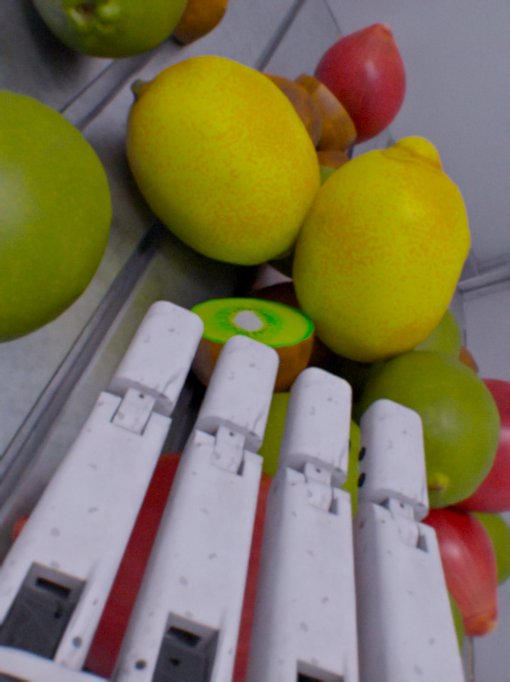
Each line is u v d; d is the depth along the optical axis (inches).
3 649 2.44
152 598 3.25
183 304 10.16
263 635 3.54
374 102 15.99
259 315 9.84
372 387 9.45
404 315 9.02
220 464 4.40
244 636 5.49
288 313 10.03
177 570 3.41
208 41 13.37
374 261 8.69
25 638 2.83
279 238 9.59
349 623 3.64
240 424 4.67
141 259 10.11
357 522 4.85
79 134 5.90
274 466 7.90
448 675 3.64
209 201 8.82
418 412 8.53
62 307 5.80
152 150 8.67
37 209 5.12
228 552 3.67
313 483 4.61
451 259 8.94
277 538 4.08
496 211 25.99
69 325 7.98
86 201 5.61
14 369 7.11
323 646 3.43
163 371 4.74
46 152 5.31
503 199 25.52
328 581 3.82
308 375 5.51
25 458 7.16
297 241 10.11
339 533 4.21
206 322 9.37
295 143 9.05
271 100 8.85
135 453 3.98
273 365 5.38
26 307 5.33
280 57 16.72
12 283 5.10
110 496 3.62
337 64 15.92
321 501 4.52
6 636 2.80
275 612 3.55
